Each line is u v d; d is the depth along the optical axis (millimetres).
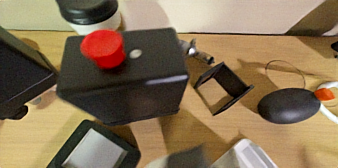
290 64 244
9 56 114
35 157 157
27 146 161
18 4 220
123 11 237
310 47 267
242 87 175
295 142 180
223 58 242
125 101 86
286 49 261
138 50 82
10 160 154
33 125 172
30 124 173
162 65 76
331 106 208
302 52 259
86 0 132
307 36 282
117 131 175
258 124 189
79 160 143
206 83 215
